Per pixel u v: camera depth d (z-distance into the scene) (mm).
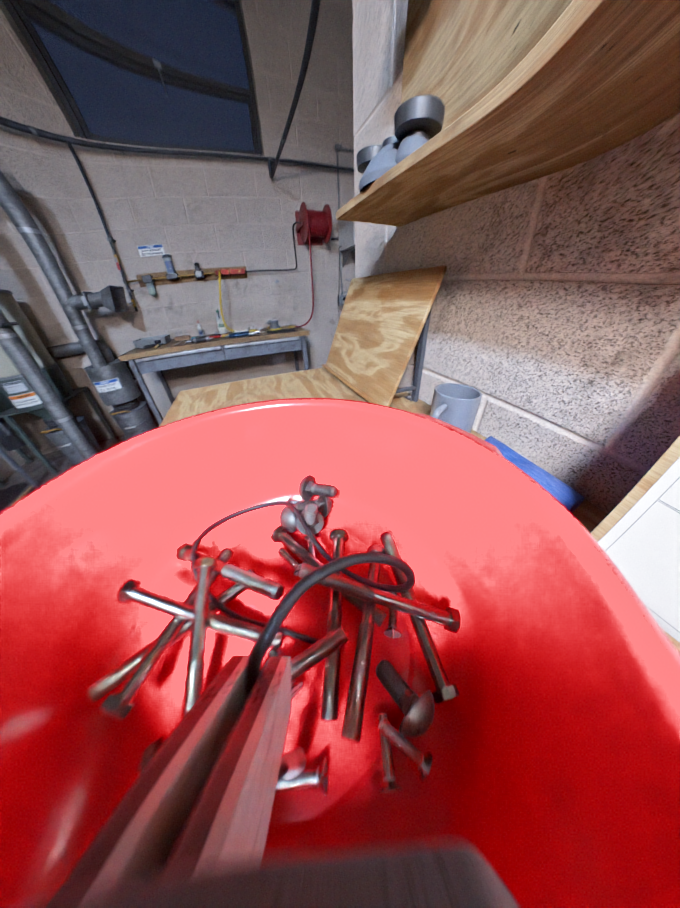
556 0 199
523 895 72
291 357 2613
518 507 144
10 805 99
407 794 112
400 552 248
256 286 2116
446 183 286
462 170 249
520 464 342
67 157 1233
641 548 177
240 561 241
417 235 469
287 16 1277
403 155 274
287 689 71
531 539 133
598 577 92
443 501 212
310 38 688
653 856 55
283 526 255
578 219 230
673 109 160
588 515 275
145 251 1650
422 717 123
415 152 234
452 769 117
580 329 266
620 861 59
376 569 211
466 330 430
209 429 244
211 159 1505
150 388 2189
